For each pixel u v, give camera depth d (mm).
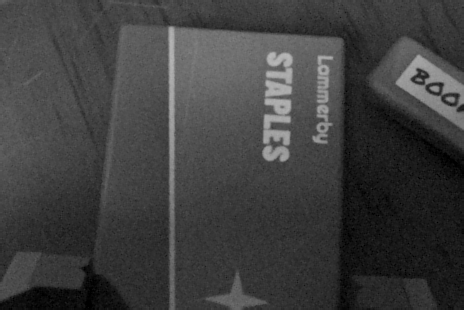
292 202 218
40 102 259
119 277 210
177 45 232
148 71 229
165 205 216
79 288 192
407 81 255
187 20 270
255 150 222
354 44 268
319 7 273
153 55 231
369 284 202
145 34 233
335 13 272
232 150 222
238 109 226
